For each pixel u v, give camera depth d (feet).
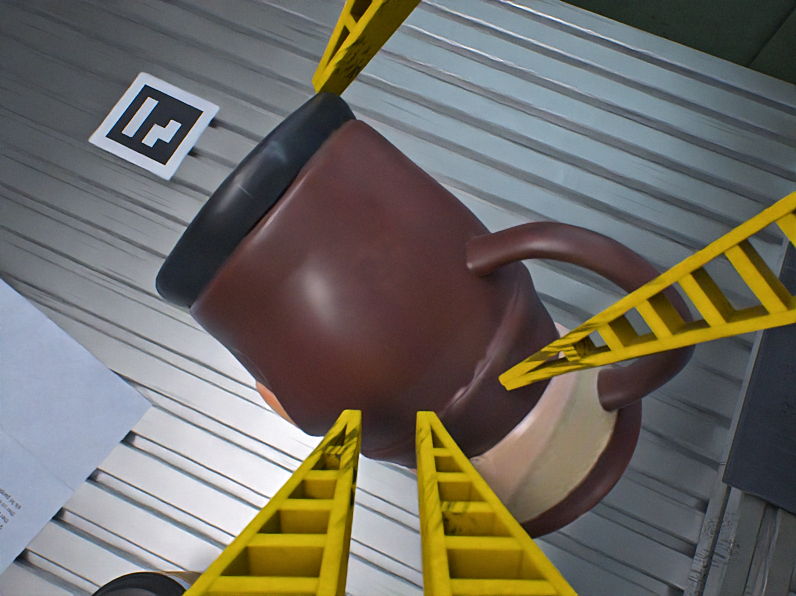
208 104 1.657
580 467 0.554
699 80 1.743
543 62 1.719
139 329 1.462
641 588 1.308
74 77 1.676
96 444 1.378
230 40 1.723
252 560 0.304
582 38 1.785
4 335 1.451
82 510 1.336
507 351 0.519
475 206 1.578
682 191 1.602
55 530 1.323
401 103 1.670
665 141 1.647
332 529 0.315
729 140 1.651
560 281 1.519
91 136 1.621
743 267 0.373
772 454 1.249
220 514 1.338
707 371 1.495
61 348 1.444
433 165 1.613
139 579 0.997
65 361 1.434
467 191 1.623
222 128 1.681
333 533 0.312
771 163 1.635
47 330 1.456
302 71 1.696
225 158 1.608
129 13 1.750
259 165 0.462
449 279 0.504
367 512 1.344
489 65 1.753
